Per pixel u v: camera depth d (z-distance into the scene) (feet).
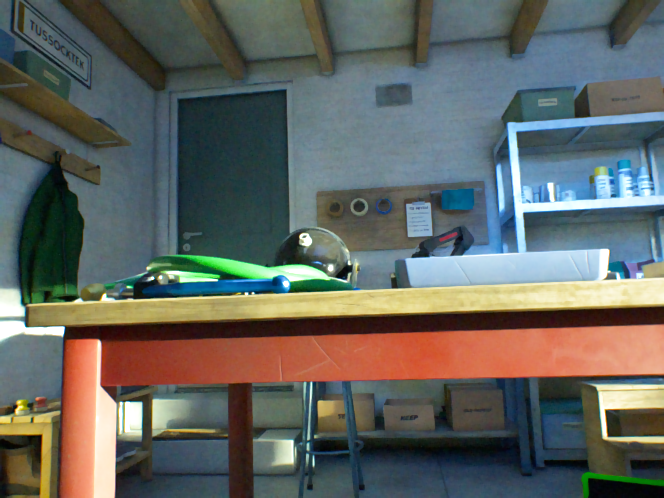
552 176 10.625
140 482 8.603
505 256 1.617
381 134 11.203
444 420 9.718
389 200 10.836
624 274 8.865
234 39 10.881
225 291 1.713
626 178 9.311
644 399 7.590
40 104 7.598
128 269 10.412
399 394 10.446
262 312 1.608
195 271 1.787
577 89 10.793
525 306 1.511
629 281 1.484
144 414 8.748
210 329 1.706
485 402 8.830
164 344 1.719
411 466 8.986
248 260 11.369
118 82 10.399
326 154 11.302
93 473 1.678
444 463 9.098
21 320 7.390
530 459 9.157
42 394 7.741
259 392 10.725
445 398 9.735
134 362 1.724
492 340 1.589
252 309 1.613
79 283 8.784
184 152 11.913
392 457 9.607
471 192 10.476
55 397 8.027
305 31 10.673
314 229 3.471
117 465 7.790
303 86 11.578
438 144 11.015
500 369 1.575
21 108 7.612
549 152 10.697
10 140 7.262
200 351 1.701
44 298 7.623
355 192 11.044
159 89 11.969
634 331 1.540
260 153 11.659
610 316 1.554
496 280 1.621
